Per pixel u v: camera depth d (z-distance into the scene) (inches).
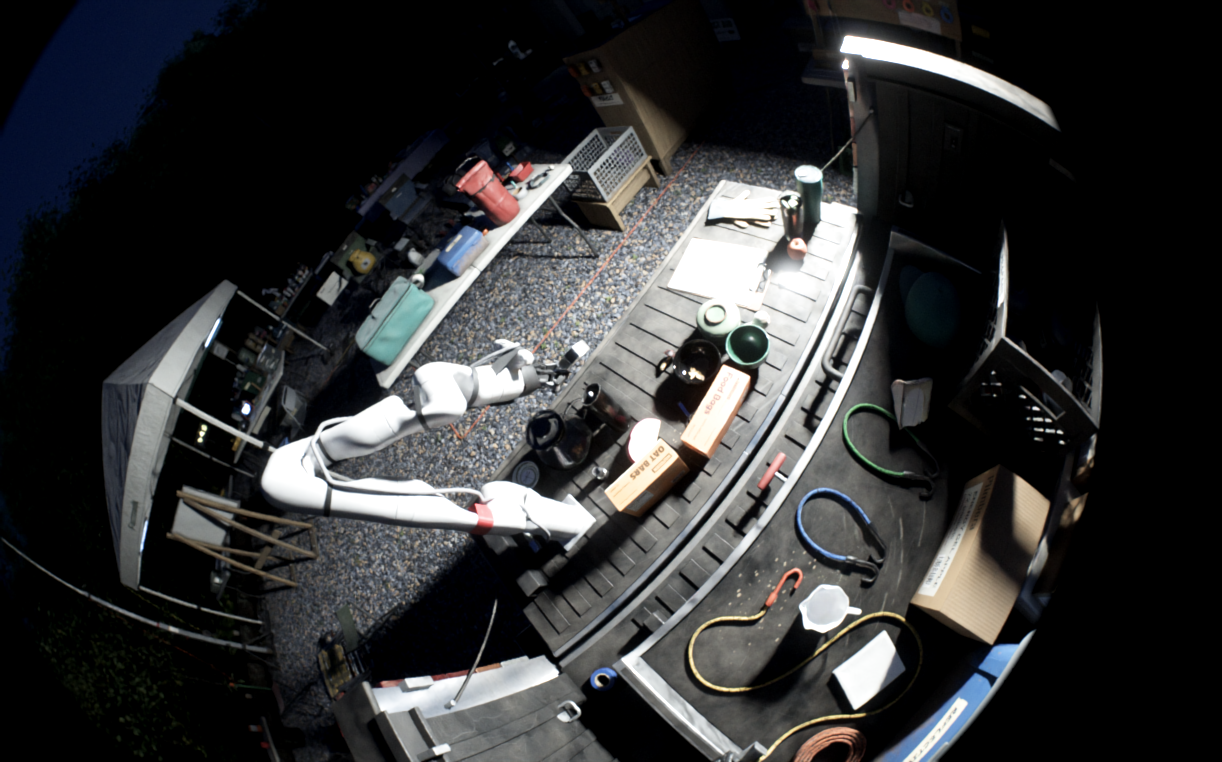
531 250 125.56
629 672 18.79
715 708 15.03
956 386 13.70
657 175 106.67
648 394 37.74
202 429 179.20
